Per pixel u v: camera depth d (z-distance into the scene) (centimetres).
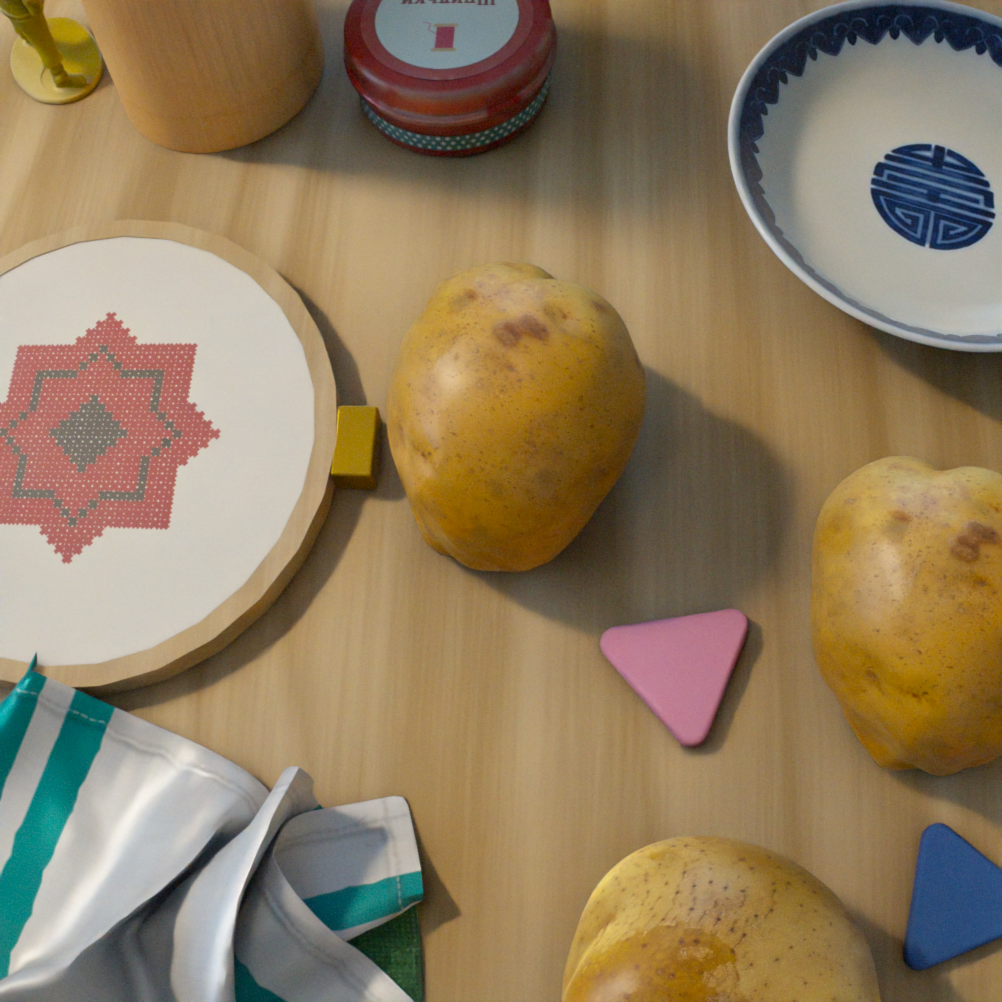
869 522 35.7
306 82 48.9
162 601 41.0
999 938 36.9
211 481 42.6
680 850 34.4
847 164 46.6
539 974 37.3
